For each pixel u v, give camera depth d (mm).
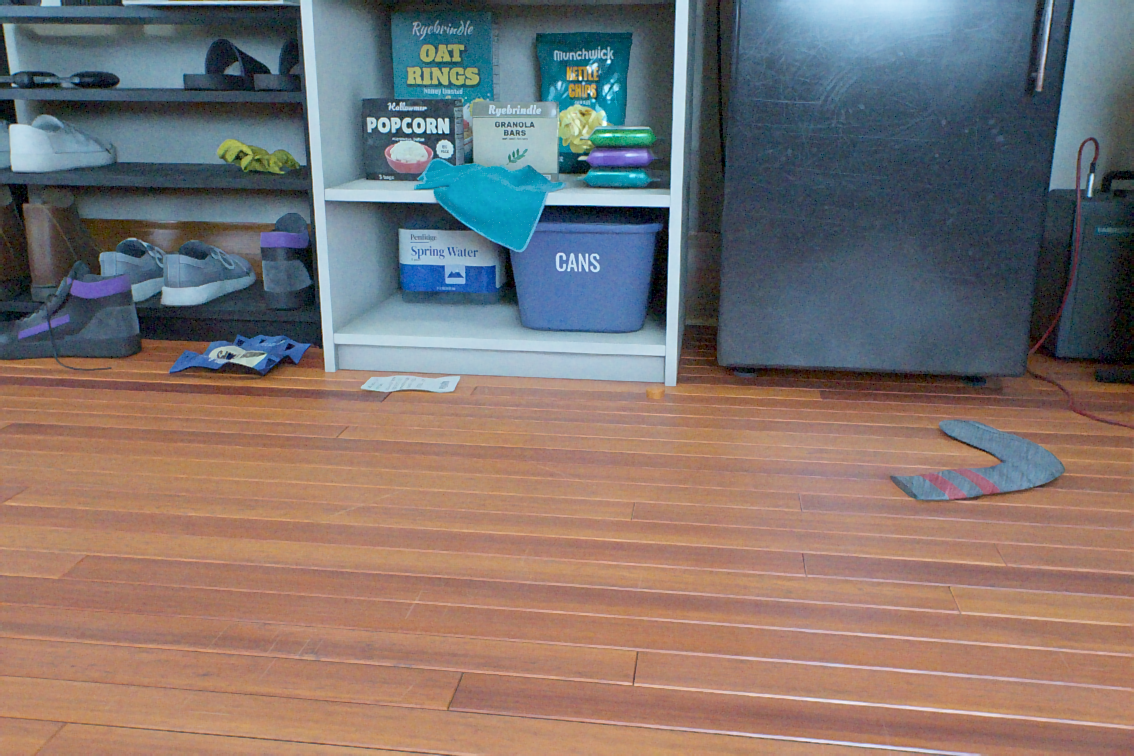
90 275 1935
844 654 942
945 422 1525
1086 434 1520
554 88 1974
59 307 1899
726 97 2069
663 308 2004
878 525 1210
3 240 2062
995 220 1584
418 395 1696
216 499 1283
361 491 1307
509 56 2107
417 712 856
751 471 1373
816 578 1083
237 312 1987
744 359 1697
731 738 823
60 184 1968
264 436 1505
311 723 842
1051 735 829
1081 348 1876
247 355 1846
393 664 926
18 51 2250
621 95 1978
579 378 1787
